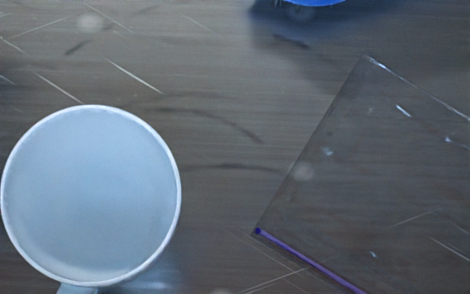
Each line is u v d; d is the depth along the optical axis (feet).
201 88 2.028
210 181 1.996
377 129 2.014
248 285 1.962
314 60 2.038
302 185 1.995
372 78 2.032
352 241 1.976
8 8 2.058
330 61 2.038
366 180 1.997
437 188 1.994
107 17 2.054
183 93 2.027
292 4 2.058
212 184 1.995
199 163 2.003
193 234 1.979
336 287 1.961
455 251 1.972
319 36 2.047
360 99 2.025
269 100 2.024
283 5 2.058
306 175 1.998
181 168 2.001
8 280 1.963
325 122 2.017
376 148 2.008
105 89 2.028
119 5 2.058
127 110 2.021
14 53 2.041
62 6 2.058
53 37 2.047
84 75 2.033
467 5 2.059
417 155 2.005
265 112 2.020
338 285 1.961
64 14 2.055
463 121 2.017
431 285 1.961
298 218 1.984
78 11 2.056
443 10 2.057
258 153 2.006
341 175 1.998
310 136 2.012
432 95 2.026
